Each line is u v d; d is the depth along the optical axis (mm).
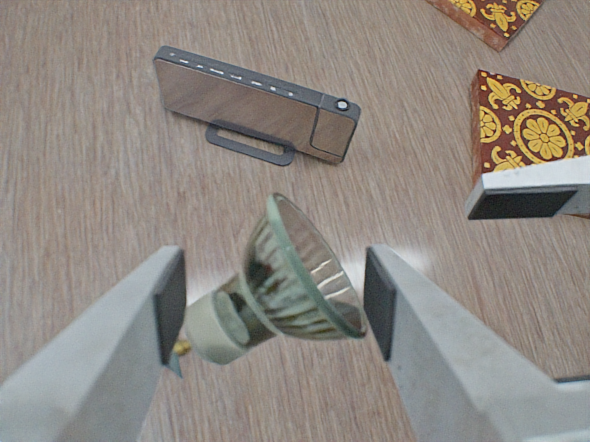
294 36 524
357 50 525
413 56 531
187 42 506
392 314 114
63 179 430
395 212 452
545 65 552
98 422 72
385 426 375
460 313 96
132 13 516
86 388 69
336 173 461
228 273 412
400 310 109
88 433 67
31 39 490
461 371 75
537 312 427
